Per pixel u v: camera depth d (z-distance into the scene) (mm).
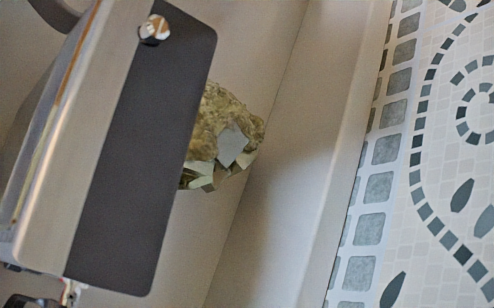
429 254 173
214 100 225
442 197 182
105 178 98
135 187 102
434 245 173
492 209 160
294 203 227
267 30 307
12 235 89
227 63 282
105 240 96
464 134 188
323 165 224
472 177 175
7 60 205
